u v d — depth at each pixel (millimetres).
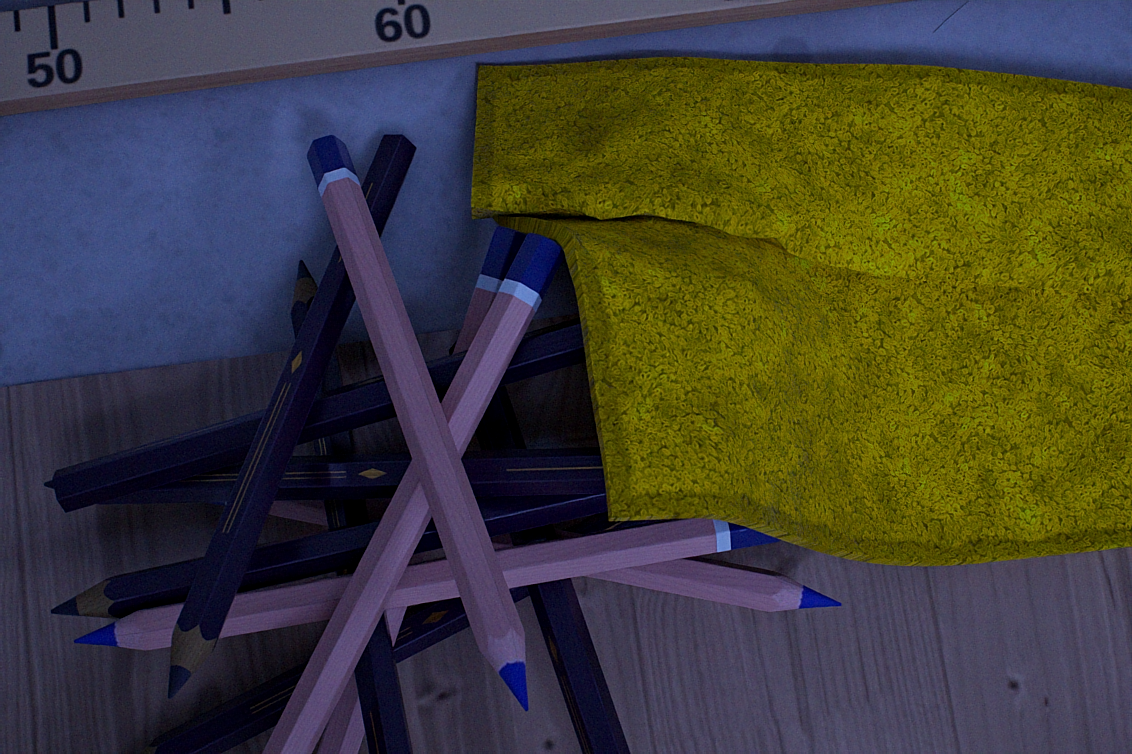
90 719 487
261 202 524
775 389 473
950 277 518
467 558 424
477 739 491
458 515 431
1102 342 520
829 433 491
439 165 530
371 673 459
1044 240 515
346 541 463
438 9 529
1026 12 550
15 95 517
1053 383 518
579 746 492
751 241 508
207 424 508
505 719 493
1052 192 516
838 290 519
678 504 439
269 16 526
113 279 517
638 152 508
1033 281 515
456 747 490
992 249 516
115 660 491
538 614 473
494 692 494
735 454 452
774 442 468
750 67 532
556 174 504
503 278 483
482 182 500
